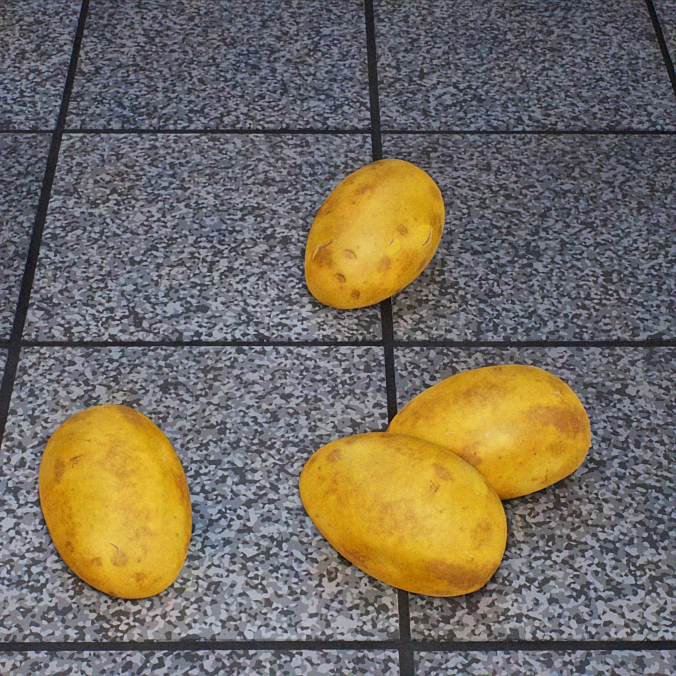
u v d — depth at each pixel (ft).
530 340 2.875
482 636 2.370
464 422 2.463
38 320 2.892
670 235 3.102
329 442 2.668
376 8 3.737
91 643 2.359
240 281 2.981
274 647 2.358
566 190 3.208
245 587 2.433
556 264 3.031
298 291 2.961
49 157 3.282
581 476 2.616
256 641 2.365
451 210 3.153
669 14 3.734
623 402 2.749
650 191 3.210
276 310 2.920
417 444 2.383
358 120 3.387
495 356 2.833
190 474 2.608
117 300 2.936
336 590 2.432
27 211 3.133
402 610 2.412
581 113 3.418
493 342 2.871
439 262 3.030
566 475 2.511
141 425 2.420
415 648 2.359
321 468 2.385
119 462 2.351
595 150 3.315
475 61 3.569
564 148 3.319
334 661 2.331
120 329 2.876
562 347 2.854
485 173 3.248
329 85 3.487
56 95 3.444
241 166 3.257
